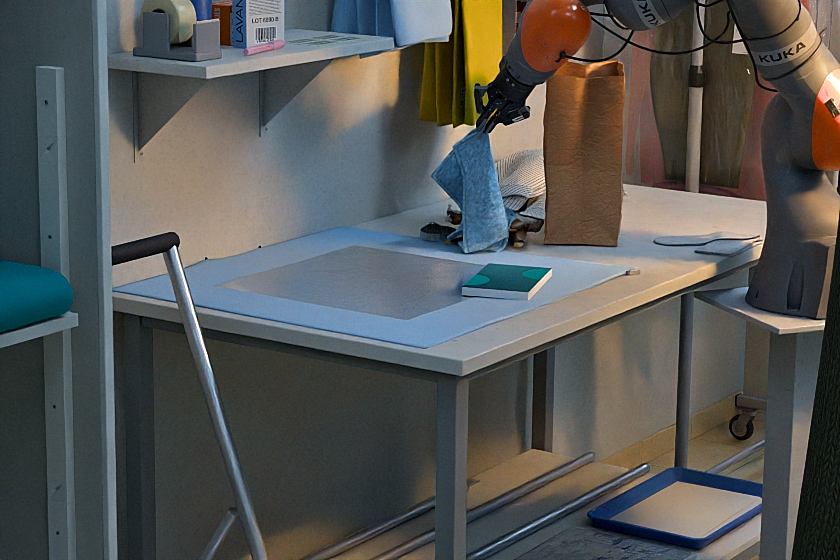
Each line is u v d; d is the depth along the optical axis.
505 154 5.157
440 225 4.523
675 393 6.102
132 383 4.040
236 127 4.286
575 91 4.409
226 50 4.023
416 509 4.851
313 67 4.258
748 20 4.024
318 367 4.632
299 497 4.638
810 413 4.347
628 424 5.885
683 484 5.093
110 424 3.227
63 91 3.143
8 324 3.033
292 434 4.585
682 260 4.346
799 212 4.239
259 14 4.054
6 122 3.223
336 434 4.723
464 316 3.858
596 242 4.471
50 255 3.197
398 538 4.724
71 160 3.163
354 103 4.611
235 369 4.390
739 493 5.033
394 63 4.716
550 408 5.354
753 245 4.484
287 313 3.863
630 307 4.048
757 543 4.783
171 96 3.977
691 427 6.201
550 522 4.810
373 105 4.671
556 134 4.424
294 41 4.164
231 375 4.381
